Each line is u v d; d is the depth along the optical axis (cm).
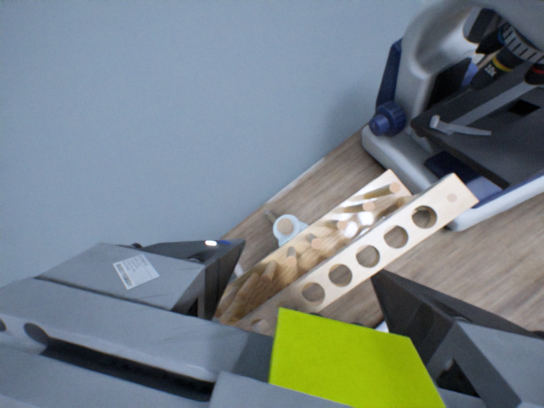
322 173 44.1
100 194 29.8
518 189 25.6
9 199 24.8
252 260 41.0
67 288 5.2
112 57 21.1
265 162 42.0
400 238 32.2
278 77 31.3
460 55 24.1
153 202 35.1
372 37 34.8
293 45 29.3
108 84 22.4
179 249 8.6
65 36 18.8
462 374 5.8
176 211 39.0
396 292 9.4
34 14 17.2
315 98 37.5
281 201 44.9
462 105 24.1
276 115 35.7
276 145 40.4
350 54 34.9
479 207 26.3
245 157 38.5
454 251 28.8
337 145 50.3
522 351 5.4
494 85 23.7
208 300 8.0
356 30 32.5
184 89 26.2
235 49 26.1
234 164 38.4
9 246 28.4
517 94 22.0
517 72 23.3
